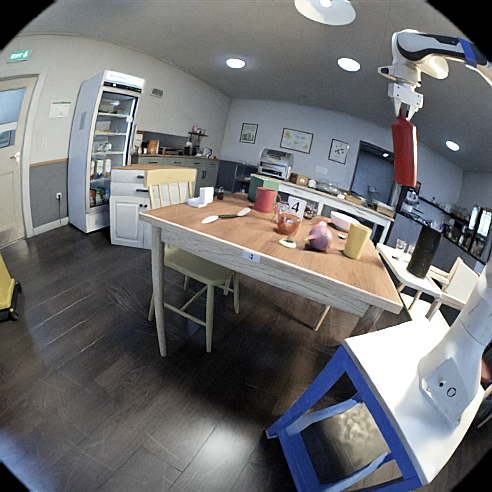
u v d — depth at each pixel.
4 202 1.124
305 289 0.520
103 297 1.212
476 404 0.119
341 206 2.570
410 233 3.306
